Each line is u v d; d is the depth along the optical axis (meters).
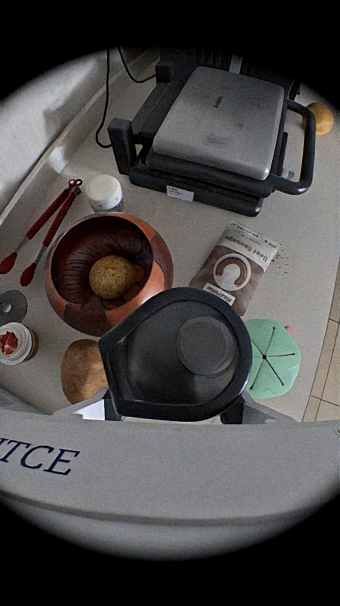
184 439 0.068
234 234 0.376
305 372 0.341
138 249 0.389
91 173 0.453
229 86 0.358
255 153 0.312
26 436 0.065
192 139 0.321
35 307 0.382
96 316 0.286
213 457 0.060
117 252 0.391
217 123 0.330
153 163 0.349
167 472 0.055
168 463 0.058
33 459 0.056
